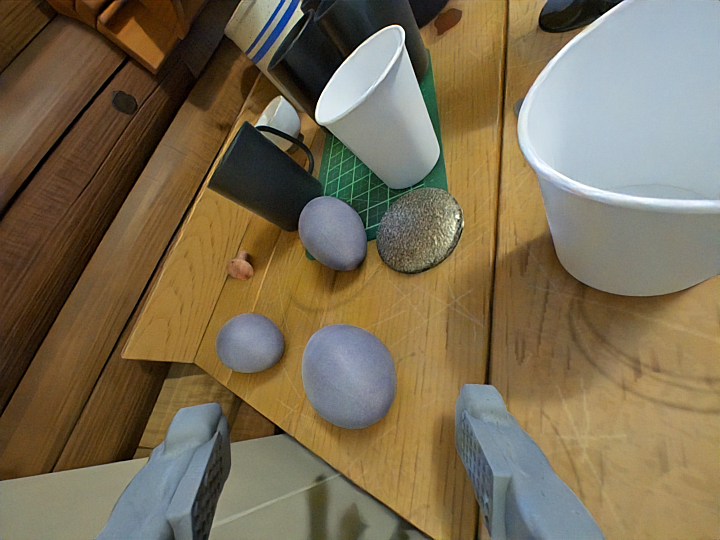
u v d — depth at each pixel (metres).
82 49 0.314
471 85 0.224
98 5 0.300
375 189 0.250
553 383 0.115
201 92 0.436
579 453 0.102
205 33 0.438
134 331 0.325
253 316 0.235
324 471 0.429
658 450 0.090
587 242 0.081
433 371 0.151
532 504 0.058
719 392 0.086
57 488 0.266
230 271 0.350
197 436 0.077
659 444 0.090
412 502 0.132
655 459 0.089
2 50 0.276
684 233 0.055
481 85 0.216
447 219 0.168
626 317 0.108
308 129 0.444
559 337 0.120
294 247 0.316
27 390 0.285
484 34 0.239
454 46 0.262
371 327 0.193
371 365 0.130
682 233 0.055
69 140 0.303
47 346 0.300
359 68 0.188
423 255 0.172
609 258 0.082
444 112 0.233
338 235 0.189
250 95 0.457
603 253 0.081
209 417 0.082
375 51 0.177
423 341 0.162
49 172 0.291
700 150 0.091
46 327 0.302
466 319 0.151
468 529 0.114
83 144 0.314
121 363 0.342
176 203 0.396
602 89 0.085
